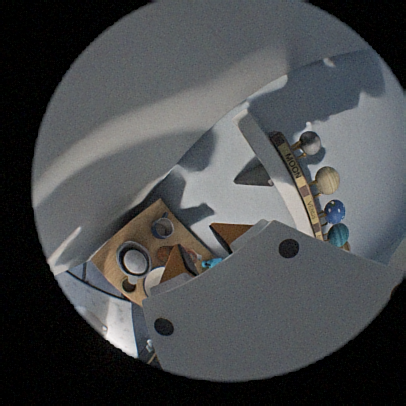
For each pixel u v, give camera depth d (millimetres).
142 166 187
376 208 175
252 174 252
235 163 319
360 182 194
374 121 96
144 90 57
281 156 127
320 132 204
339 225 194
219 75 99
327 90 143
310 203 139
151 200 586
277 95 204
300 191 137
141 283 228
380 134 96
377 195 163
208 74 88
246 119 111
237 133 280
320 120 191
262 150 120
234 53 67
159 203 473
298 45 55
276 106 218
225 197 382
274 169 125
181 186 433
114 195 165
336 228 195
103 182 103
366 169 170
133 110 67
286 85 183
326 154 219
